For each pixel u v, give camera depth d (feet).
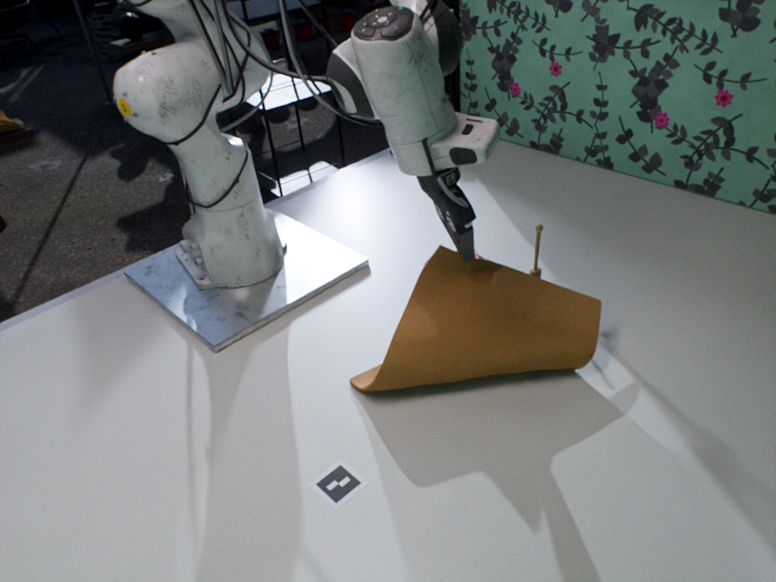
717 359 2.816
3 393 3.019
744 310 3.076
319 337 3.170
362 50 2.213
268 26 21.339
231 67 3.010
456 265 2.918
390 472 2.451
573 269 3.478
